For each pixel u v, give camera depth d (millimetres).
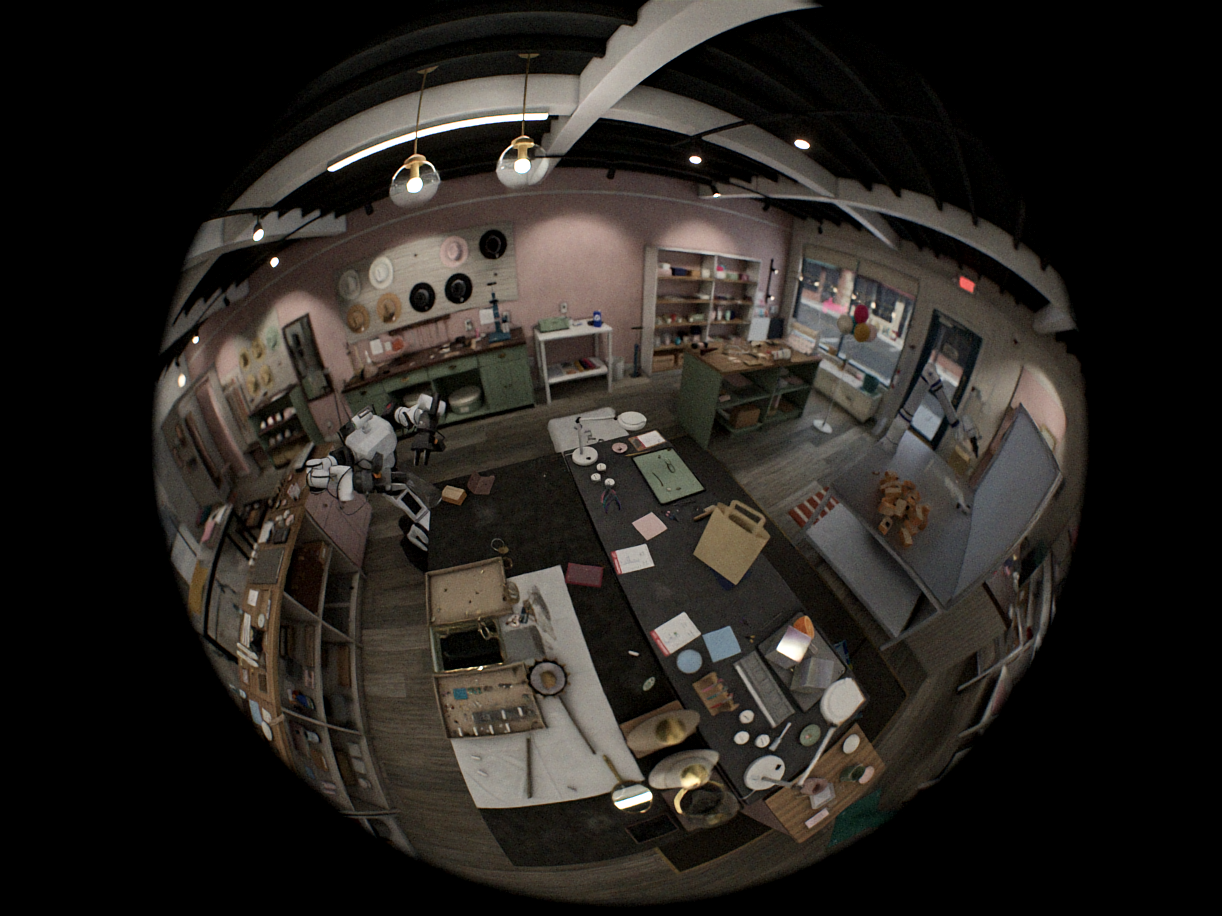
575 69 594
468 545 1090
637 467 1494
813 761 257
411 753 628
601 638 828
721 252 3891
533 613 766
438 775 566
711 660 748
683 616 890
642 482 1425
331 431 2885
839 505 2051
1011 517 455
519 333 3274
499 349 2990
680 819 266
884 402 3412
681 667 731
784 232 4003
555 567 1046
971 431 1099
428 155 1222
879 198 1166
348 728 494
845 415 3687
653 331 3915
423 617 1475
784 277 4611
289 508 1022
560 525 1211
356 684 811
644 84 762
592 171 2599
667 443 1670
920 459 1760
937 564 946
